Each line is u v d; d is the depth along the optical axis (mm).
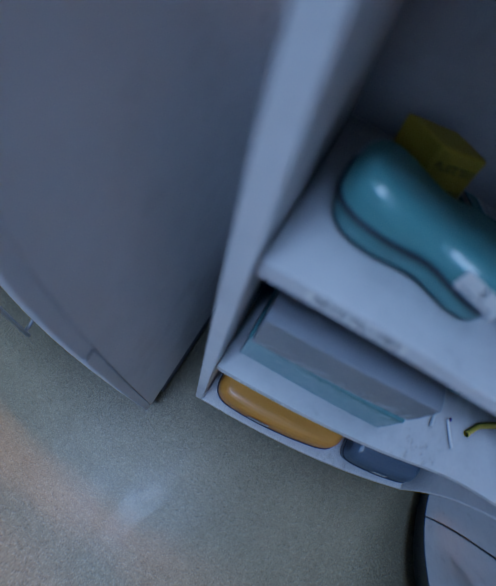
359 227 182
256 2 155
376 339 186
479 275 153
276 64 77
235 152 325
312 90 80
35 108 80
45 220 125
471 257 156
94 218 164
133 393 466
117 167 158
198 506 621
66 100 92
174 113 175
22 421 618
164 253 298
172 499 619
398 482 601
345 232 198
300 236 200
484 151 262
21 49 68
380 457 586
